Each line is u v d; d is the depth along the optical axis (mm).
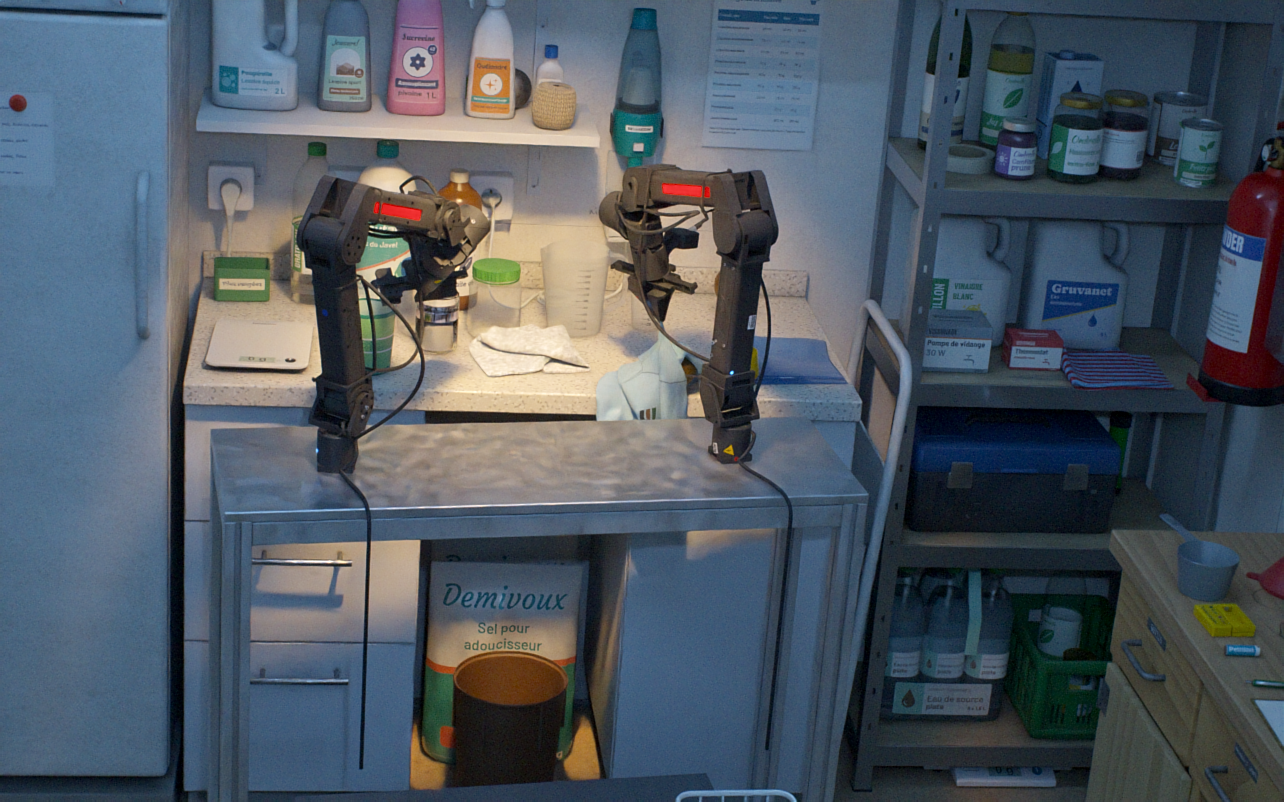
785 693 4000
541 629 4372
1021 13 4196
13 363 3712
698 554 4039
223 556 3368
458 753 4243
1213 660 3194
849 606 3634
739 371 3615
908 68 4329
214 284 4176
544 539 4480
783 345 4124
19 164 3597
